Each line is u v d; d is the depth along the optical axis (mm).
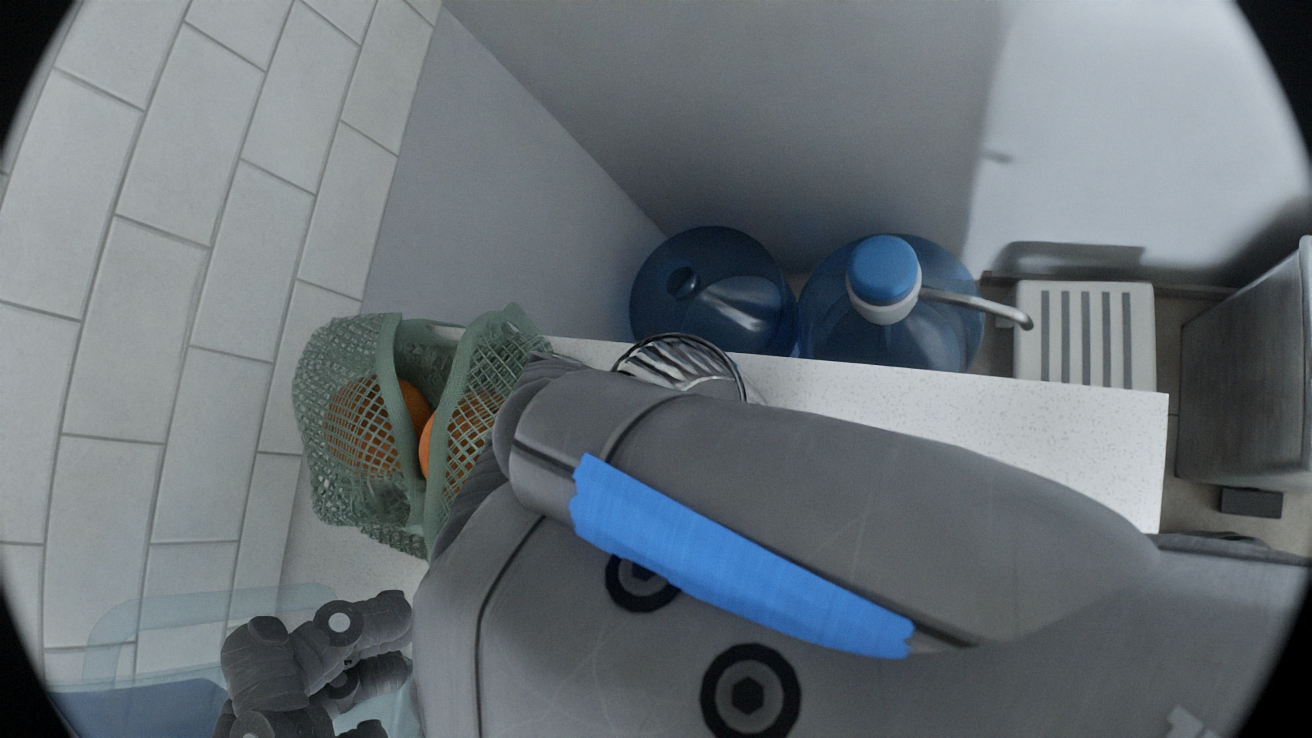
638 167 926
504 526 67
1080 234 872
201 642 432
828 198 923
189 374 414
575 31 624
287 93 459
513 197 755
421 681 71
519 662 57
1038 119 624
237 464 456
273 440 484
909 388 333
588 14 593
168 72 370
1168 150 614
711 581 51
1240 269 847
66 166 319
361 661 194
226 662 126
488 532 68
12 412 304
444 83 625
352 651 169
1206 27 423
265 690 122
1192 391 917
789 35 577
